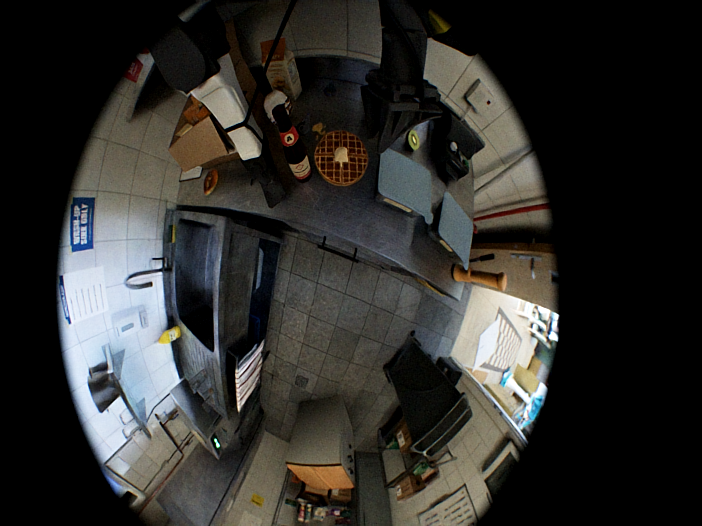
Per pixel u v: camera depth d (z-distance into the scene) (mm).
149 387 408
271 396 1718
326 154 326
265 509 758
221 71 52
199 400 726
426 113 69
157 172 314
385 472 1184
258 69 229
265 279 1209
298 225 443
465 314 960
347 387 1436
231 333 665
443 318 1062
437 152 224
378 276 1188
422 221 305
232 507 604
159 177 339
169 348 637
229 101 99
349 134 294
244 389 771
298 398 1614
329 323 1359
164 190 403
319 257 1279
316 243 1265
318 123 319
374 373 1340
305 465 804
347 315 1307
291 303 1409
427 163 260
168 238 517
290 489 1135
